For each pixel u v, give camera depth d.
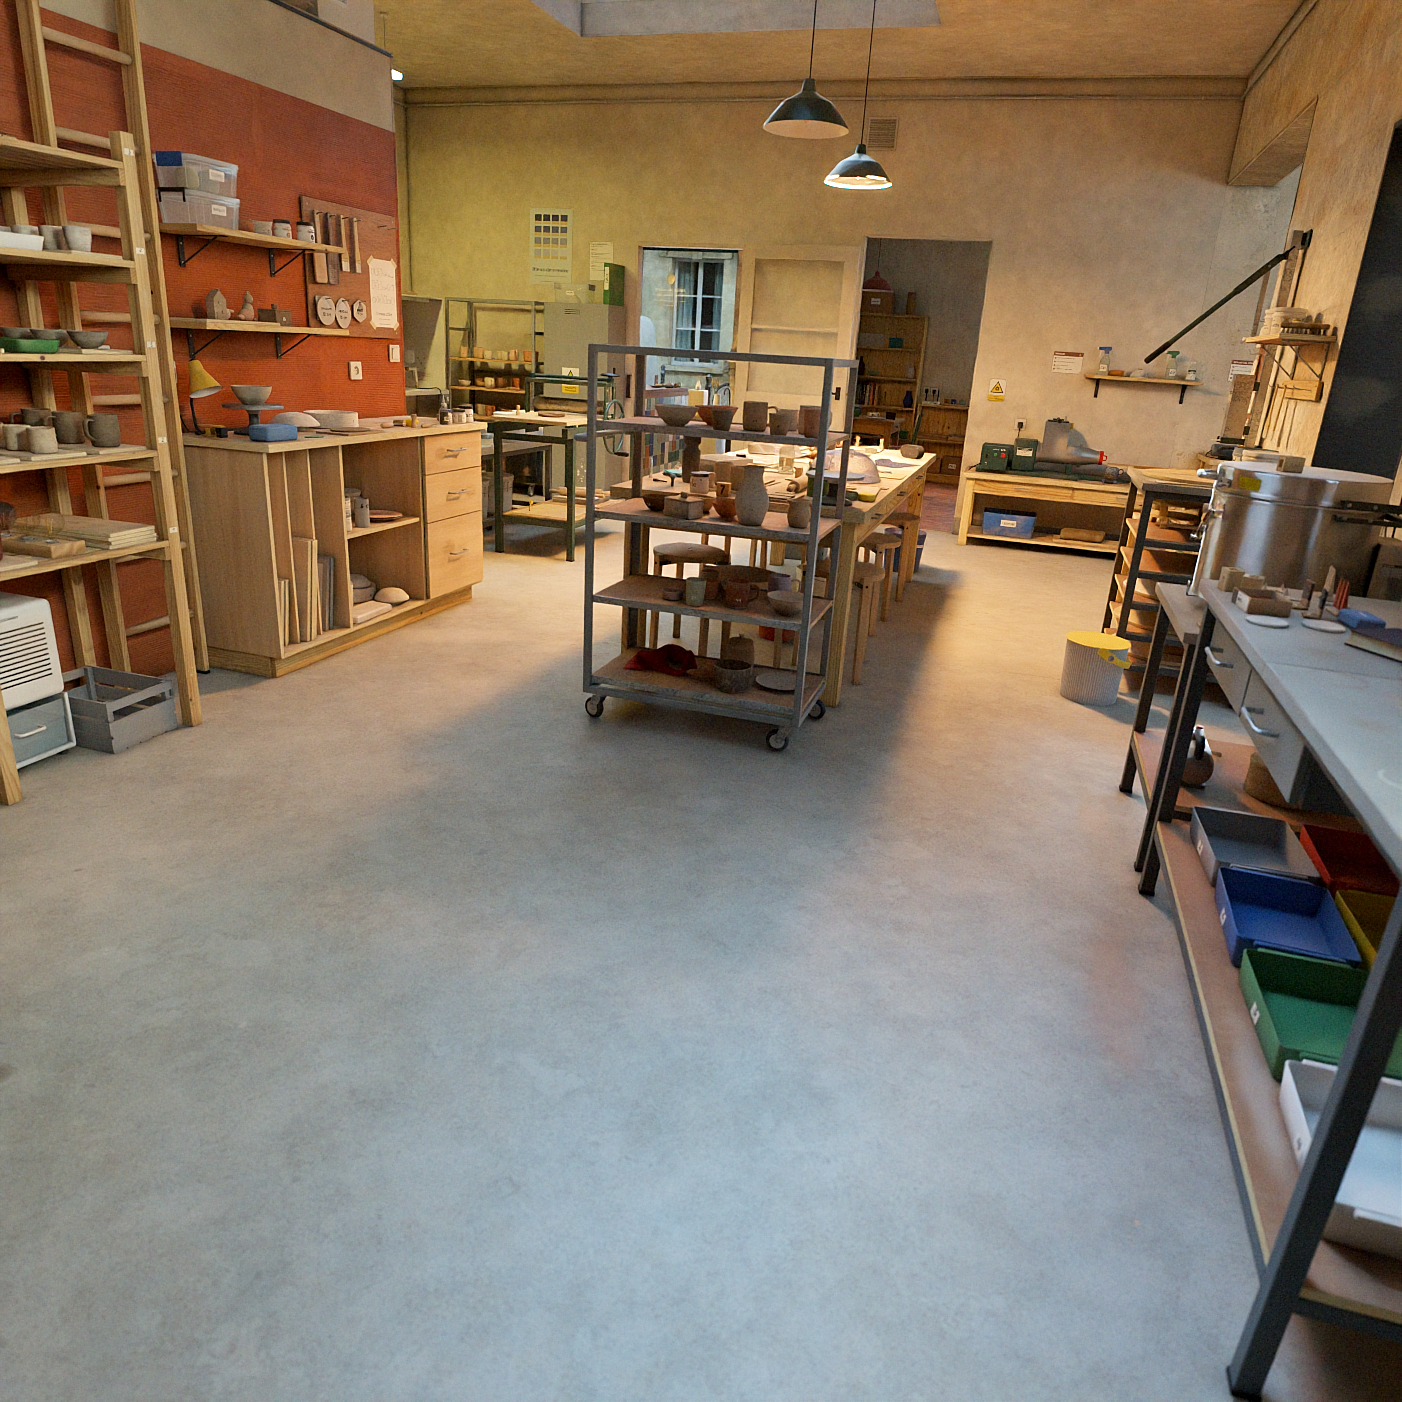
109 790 2.809
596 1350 1.326
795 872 2.600
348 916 2.281
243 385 3.727
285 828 2.661
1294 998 1.813
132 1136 1.624
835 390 7.690
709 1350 1.336
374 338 4.626
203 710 3.430
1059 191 6.929
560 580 5.591
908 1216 1.569
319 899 2.341
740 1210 1.562
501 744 3.299
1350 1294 1.221
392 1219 1.505
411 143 8.280
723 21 6.185
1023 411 7.453
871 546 4.741
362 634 4.263
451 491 4.631
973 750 3.495
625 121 7.693
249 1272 1.403
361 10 4.253
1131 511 4.570
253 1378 1.259
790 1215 1.558
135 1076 1.755
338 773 3.010
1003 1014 2.077
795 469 4.324
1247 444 4.561
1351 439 3.604
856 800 3.044
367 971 2.089
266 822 2.687
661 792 3.017
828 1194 1.602
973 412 7.568
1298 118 4.822
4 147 2.444
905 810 2.996
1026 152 6.917
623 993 2.072
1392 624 2.016
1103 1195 1.629
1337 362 3.545
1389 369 3.500
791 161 7.412
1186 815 2.619
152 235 3.248
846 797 3.060
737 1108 1.775
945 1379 1.314
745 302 7.749
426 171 8.316
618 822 2.811
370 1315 1.353
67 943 2.114
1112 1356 1.357
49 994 1.951
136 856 2.475
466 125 8.089
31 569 2.639
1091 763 3.442
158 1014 1.917
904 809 3.002
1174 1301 1.444
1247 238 6.667
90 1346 1.282
